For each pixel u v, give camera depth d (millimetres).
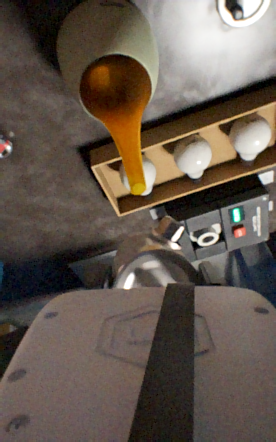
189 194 640
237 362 102
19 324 2803
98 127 506
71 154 534
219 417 82
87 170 564
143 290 153
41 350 114
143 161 517
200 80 477
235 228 642
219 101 507
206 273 205
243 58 463
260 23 432
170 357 96
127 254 230
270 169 636
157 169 583
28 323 2816
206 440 76
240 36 440
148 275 213
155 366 92
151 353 98
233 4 354
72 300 148
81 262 754
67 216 641
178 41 432
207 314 130
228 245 695
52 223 649
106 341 115
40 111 472
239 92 501
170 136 499
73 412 86
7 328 2708
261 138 495
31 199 593
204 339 113
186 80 473
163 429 69
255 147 502
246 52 457
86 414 85
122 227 693
